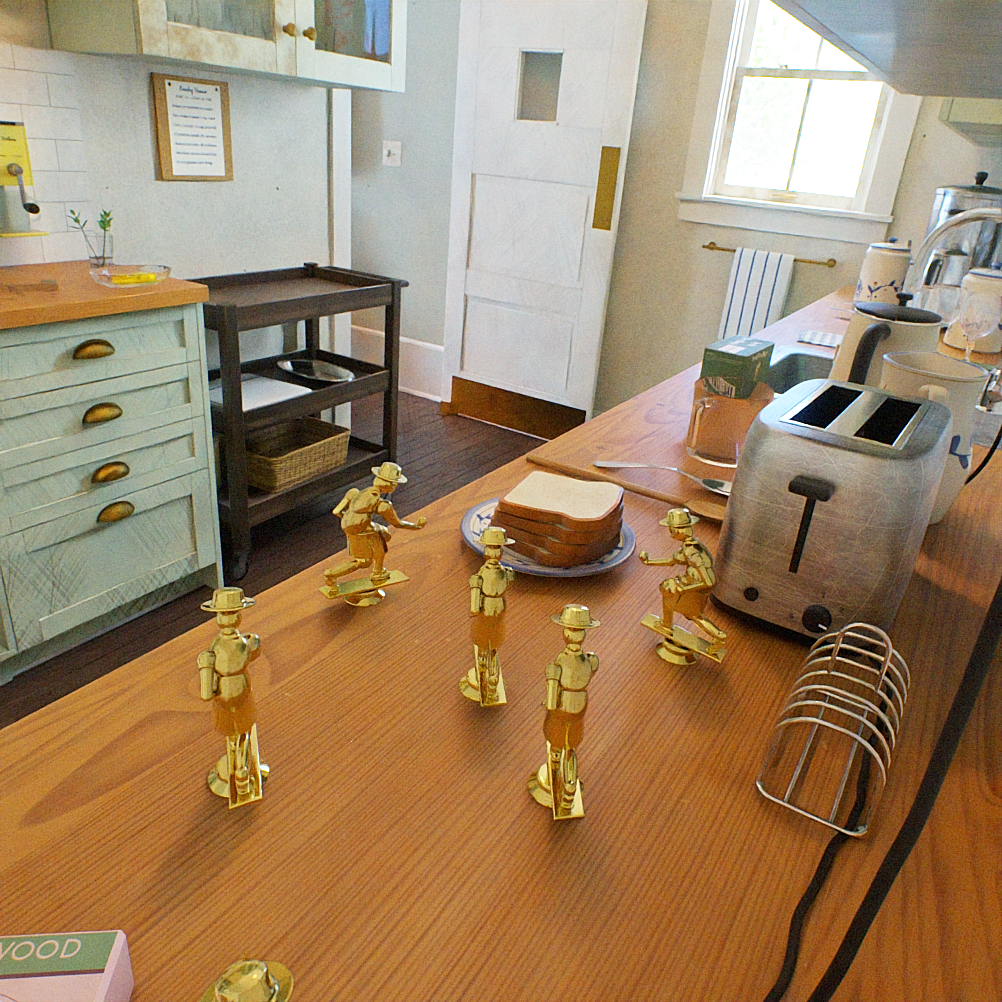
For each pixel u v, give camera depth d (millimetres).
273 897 447
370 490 695
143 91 2206
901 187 2862
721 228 3237
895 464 642
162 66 2232
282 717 582
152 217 2335
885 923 464
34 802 493
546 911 453
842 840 513
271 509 2469
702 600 661
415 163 3909
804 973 431
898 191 2871
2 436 1718
